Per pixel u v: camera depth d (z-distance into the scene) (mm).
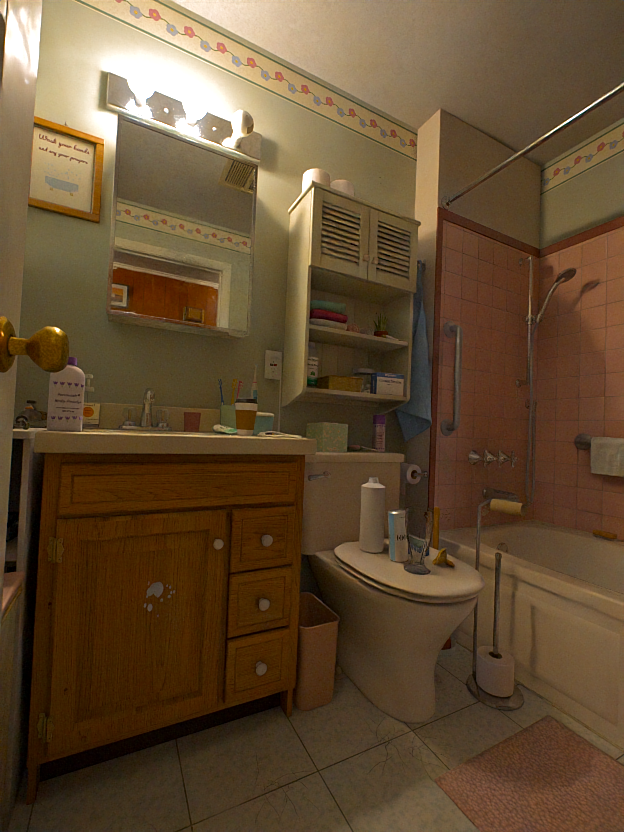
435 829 798
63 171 1193
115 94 1241
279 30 1439
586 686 1103
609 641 1059
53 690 804
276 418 1528
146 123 1311
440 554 1143
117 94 1244
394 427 1806
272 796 856
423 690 1105
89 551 843
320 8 1356
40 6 489
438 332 1721
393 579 1037
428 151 1809
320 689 1137
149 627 890
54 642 805
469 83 1624
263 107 1510
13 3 406
